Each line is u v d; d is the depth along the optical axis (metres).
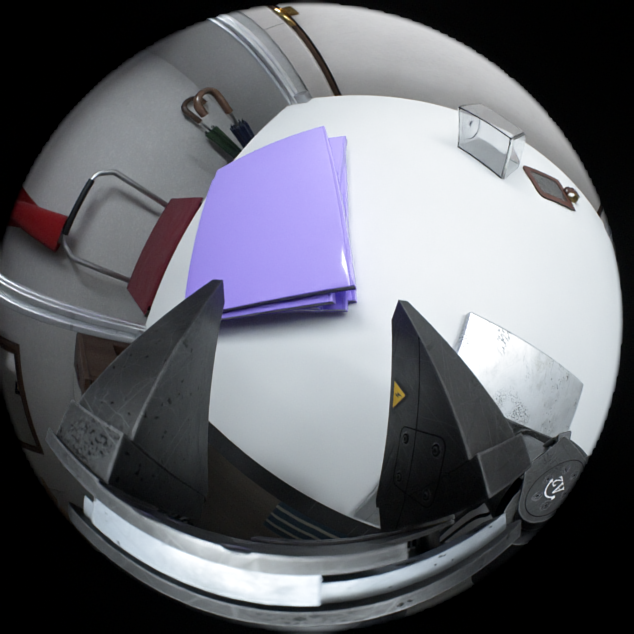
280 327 0.214
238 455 0.206
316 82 0.323
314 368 0.193
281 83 0.259
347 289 0.158
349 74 0.269
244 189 0.217
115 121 0.210
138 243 0.571
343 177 0.203
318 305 0.173
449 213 0.171
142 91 0.193
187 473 0.054
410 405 0.071
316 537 0.714
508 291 0.137
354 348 0.184
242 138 0.465
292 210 0.182
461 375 0.058
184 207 0.447
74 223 0.305
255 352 0.219
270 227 0.186
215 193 0.240
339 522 0.149
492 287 0.145
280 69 0.221
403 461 0.064
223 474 0.990
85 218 0.339
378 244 0.194
